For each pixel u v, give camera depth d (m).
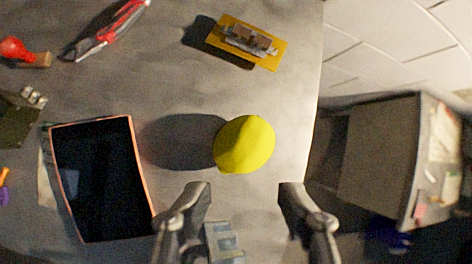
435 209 0.672
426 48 0.412
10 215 0.186
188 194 0.084
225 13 0.266
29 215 0.196
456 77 0.486
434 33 0.343
